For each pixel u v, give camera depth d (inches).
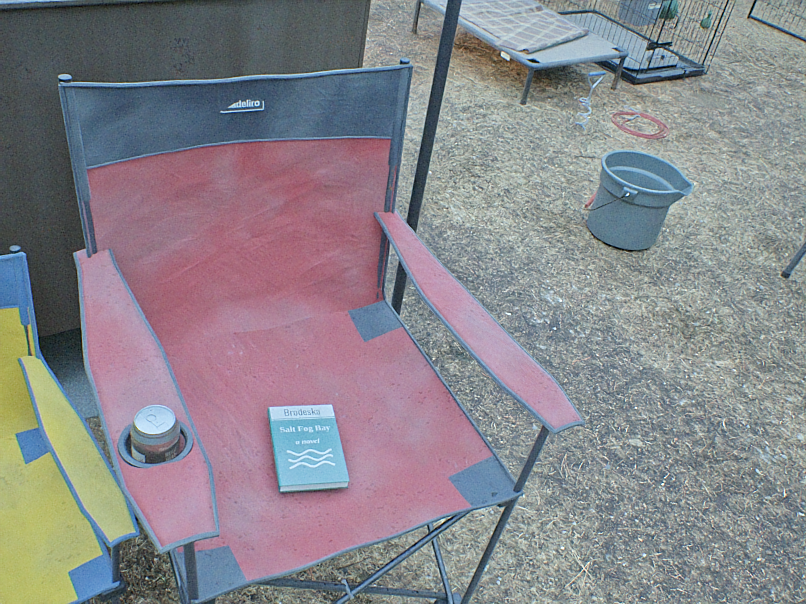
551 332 98.74
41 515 57.39
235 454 59.26
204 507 42.73
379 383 65.88
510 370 55.05
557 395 53.47
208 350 64.65
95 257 57.07
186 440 46.23
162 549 40.57
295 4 66.60
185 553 43.87
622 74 168.78
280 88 59.40
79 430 55.29
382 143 64.29
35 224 65.75
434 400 63.82
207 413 60.96
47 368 58.61
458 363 91.84
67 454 53.50
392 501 57.67
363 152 64.52
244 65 67.40
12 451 60.17
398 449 61.46
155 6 60.51
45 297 70.34
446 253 108.77
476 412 86.15
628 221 112.79
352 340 68.50
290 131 61.96
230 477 57.38
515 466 81.02
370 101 62.11
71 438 54.55
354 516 56.78
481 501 56.97
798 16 207.14
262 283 67.07
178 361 63.21
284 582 53.88
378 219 66.86
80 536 55.63
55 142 62.58
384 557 70.61
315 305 69.33
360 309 70.87
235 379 63.93
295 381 65.36
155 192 59.09
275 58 68.58
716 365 98.37
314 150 63.50
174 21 61.97
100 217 56.63
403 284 87.13
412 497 57.77
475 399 87.68
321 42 70.07
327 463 58.93
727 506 81.00
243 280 66.17
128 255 59.63
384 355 67.43
